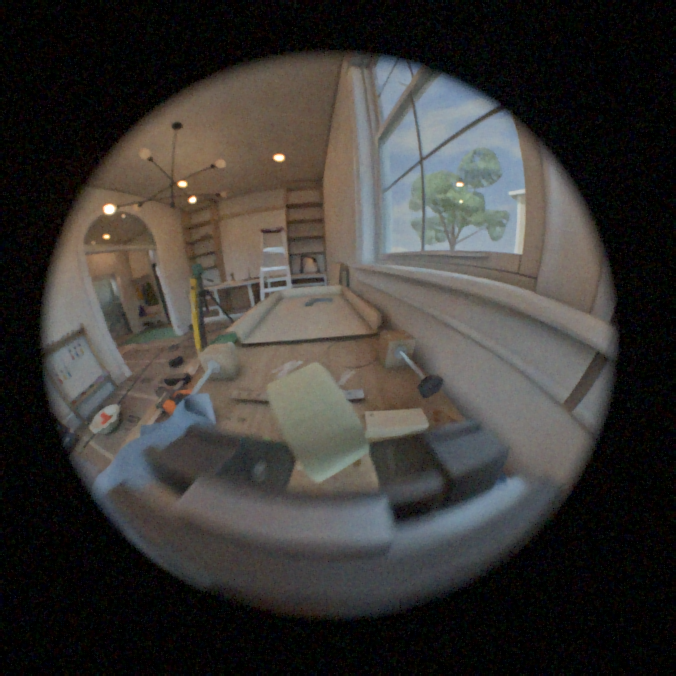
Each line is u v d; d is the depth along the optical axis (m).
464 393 0.267
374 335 0.594
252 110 0.647
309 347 0.531
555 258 0.075
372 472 0.182
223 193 1.323
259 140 1.167
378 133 0.455
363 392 0.338
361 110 0.415
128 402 1.022
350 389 0.349
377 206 0.717
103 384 0.960
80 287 0.629
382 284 0.649
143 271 2.945
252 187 2.477
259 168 1.848
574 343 0.063
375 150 0.550
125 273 2.604
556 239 0.066
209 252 3.024
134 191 0.984
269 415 0.285
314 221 3.175
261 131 1.008
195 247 3.051
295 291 1.197
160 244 2.001
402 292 0.496
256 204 2.865
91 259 1.366
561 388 0.077
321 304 0.965
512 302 0.132
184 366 1.783
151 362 1.826
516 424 0.139
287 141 1.295
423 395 0.269
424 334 0.415
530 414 0.119
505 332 0.168
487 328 0.204
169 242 2.246
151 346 2.373
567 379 0.070
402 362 0.409
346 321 0.686
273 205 2.912
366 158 0.592
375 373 0.395
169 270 2.392
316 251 3.563
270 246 3.380
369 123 0.467
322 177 2.462
